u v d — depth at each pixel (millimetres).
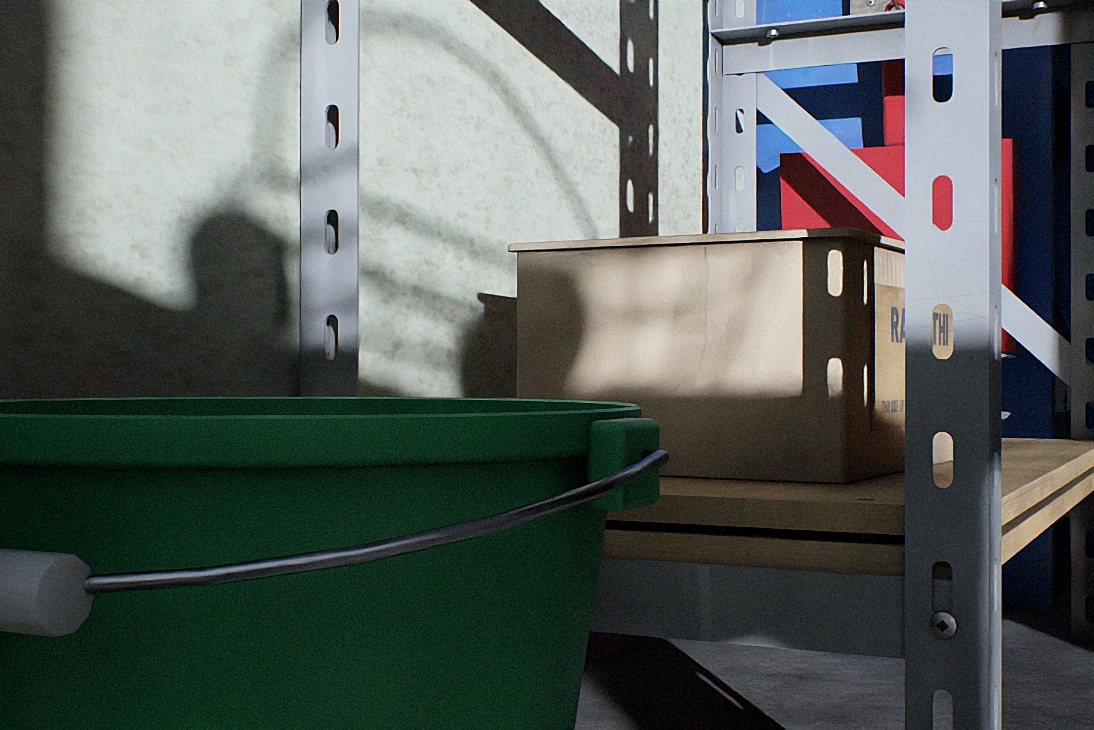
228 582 314
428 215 822
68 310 569
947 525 557
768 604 590
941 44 559
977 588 552
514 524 336
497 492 363
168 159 622
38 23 555
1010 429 1267
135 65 604
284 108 698
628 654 1057
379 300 775
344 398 550
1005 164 1205
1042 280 1257
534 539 376
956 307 556
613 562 620
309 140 688
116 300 594
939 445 817
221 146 655
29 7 551
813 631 582
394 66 789
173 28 626
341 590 344
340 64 681
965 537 554
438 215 832
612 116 1064
